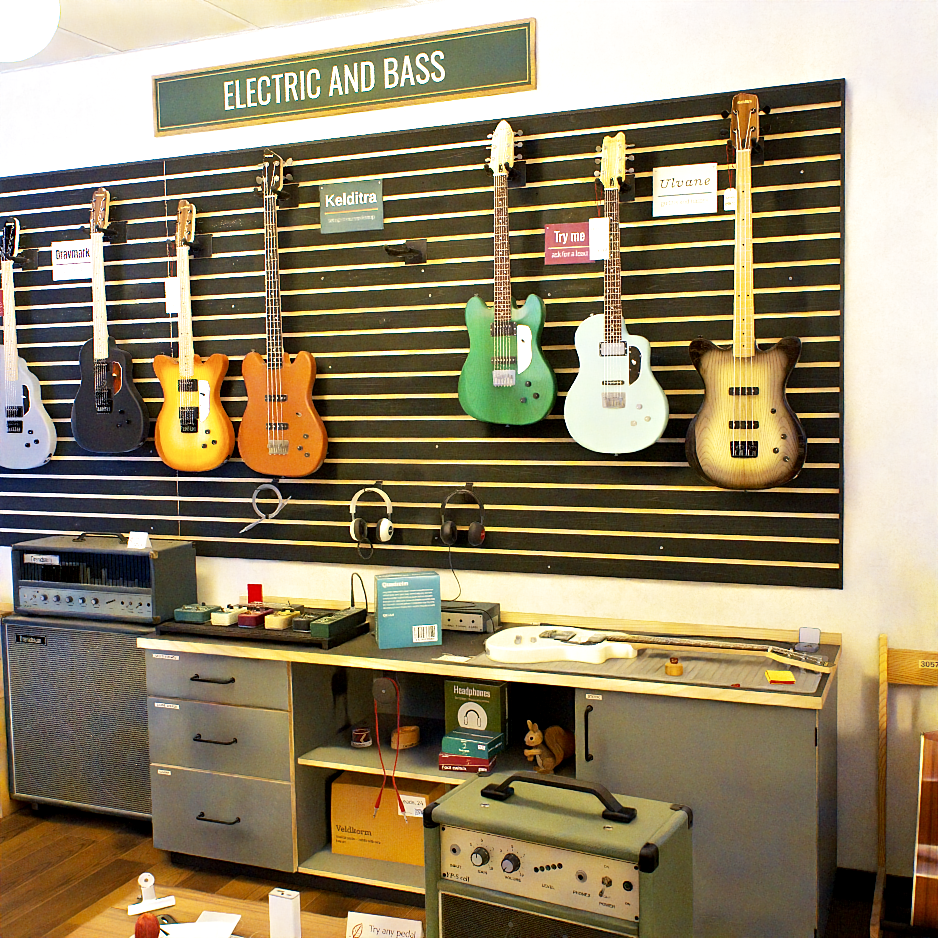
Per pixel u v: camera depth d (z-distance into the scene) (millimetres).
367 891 3555
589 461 3691
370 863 3600
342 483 4058
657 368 3592
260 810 3605
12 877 3761
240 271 4154
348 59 3919
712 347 3385
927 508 3318
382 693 3379
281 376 3979
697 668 3164
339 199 3966
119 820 4234
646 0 3518
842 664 3448
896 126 3268
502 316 3627
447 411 3874
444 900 1539
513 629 3505
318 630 3510
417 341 3897
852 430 3382
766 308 3433
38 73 4468
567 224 3651
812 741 2912
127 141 4328
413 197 3861
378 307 3945
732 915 3031
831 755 3262
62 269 4470
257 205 4103
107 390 4269
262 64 4054
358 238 3954
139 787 4029
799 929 2964
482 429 3829
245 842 3638
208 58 4157
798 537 3450
